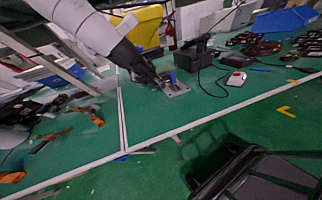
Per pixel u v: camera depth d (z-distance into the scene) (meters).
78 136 0.348
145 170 0.796
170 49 0.999
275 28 0.719
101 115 0.414
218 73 0.462
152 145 0.949
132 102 0.437
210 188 0.464
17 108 0.521
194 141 0.887
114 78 0.746
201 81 0.442
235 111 1.033
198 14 2.661
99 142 0.306
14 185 0.260
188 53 0.472
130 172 0.810
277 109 0.944
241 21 1.021
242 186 0.446
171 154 0.846
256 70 0.410
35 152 0.299
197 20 2.777
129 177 0.783
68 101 0.607
